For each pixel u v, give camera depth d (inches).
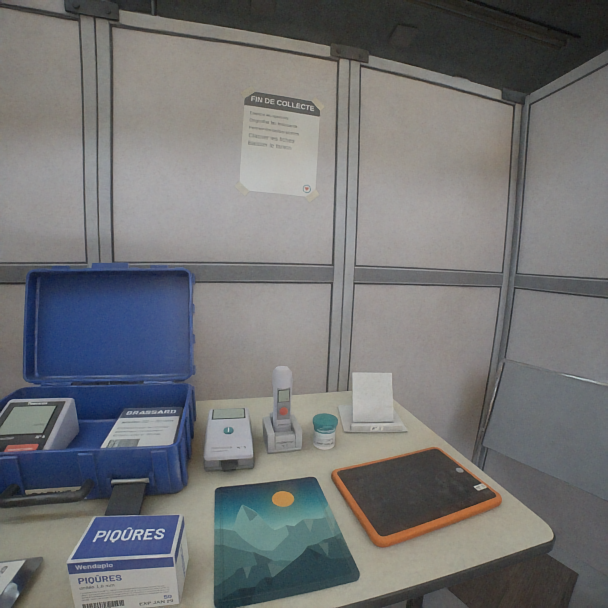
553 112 34.98
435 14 125.83
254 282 34.45
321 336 37.46
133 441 20.75
